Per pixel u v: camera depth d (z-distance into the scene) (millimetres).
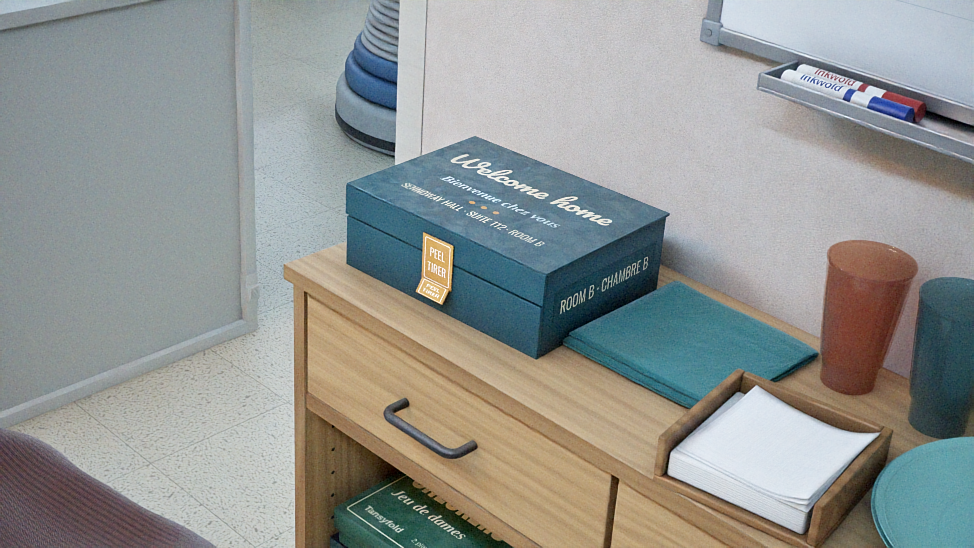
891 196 1281
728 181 1410
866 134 1280
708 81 1391
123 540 1946
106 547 1941
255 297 2833
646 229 1370
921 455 1159
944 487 1142
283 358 2792
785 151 1350
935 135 1148
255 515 2346
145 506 2351
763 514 1092
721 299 1429
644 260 1389
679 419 1144
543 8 1521
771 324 1388
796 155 1342
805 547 1071
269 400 2656
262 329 2888
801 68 1264
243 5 2555
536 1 1526
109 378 2656
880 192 1288
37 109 2352
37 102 2347
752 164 1382
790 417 1176
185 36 2510
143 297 2665
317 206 3426
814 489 1070
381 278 1420
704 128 1412
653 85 1443
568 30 1505
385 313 1365
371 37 3731
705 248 1458
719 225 1435
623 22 1446
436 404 1345
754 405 1187
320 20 4719
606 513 1216
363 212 1406
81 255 2526
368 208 1399
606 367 1298
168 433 2542
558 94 1543
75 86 2388
